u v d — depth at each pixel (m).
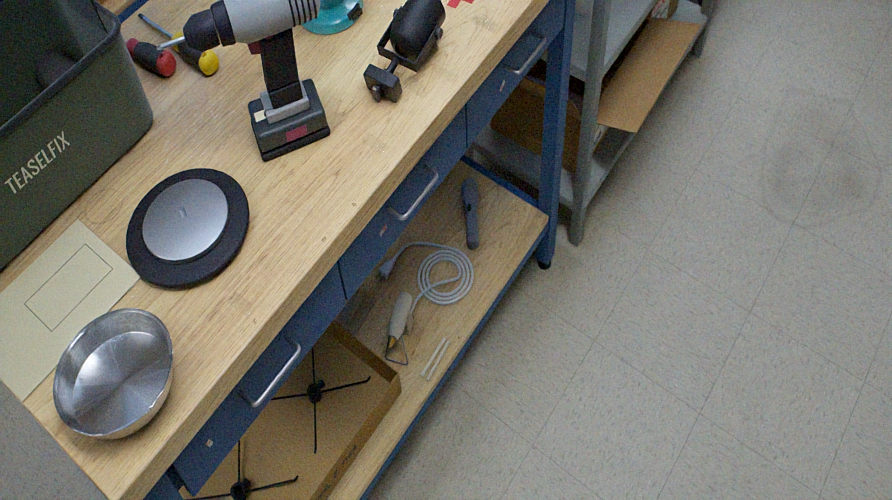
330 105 1.217
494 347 2.032
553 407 1.935
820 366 1.946
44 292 1.062
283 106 1.137
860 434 1.850
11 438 1.985
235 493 1.646
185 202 1.096
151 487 0.951
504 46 1.294
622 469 1.842
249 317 1.024
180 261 1.052
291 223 1.101
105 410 0.953
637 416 1.909
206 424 1.063
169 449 0.951
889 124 2.339
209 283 1.056
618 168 2.317
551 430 1.904
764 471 1.818
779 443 1.851
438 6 1.228
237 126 1.206
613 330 2.036
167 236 1.068
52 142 1.072
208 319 1.026
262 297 1.039
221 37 1.018
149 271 1.055
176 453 0.967
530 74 2.328
